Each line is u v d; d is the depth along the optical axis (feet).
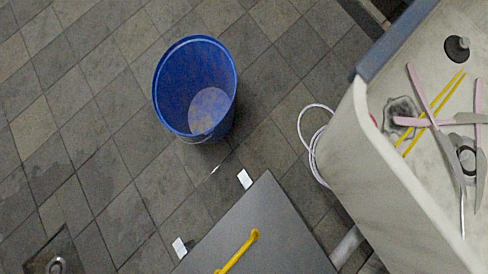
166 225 2.684
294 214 1.584
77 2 3.580
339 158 0.903
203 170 2.828
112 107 3.088
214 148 2.892
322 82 3.059
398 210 0.695
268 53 3.197
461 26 1.472
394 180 0.620
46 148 2.979
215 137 2.585
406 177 0.587
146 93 3.119
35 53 3.369
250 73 3.131
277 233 1.558
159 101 2.302
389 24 3.287
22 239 2.695
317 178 2.730
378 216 0.869
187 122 2.938
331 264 1.497
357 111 0.638
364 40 3.197
